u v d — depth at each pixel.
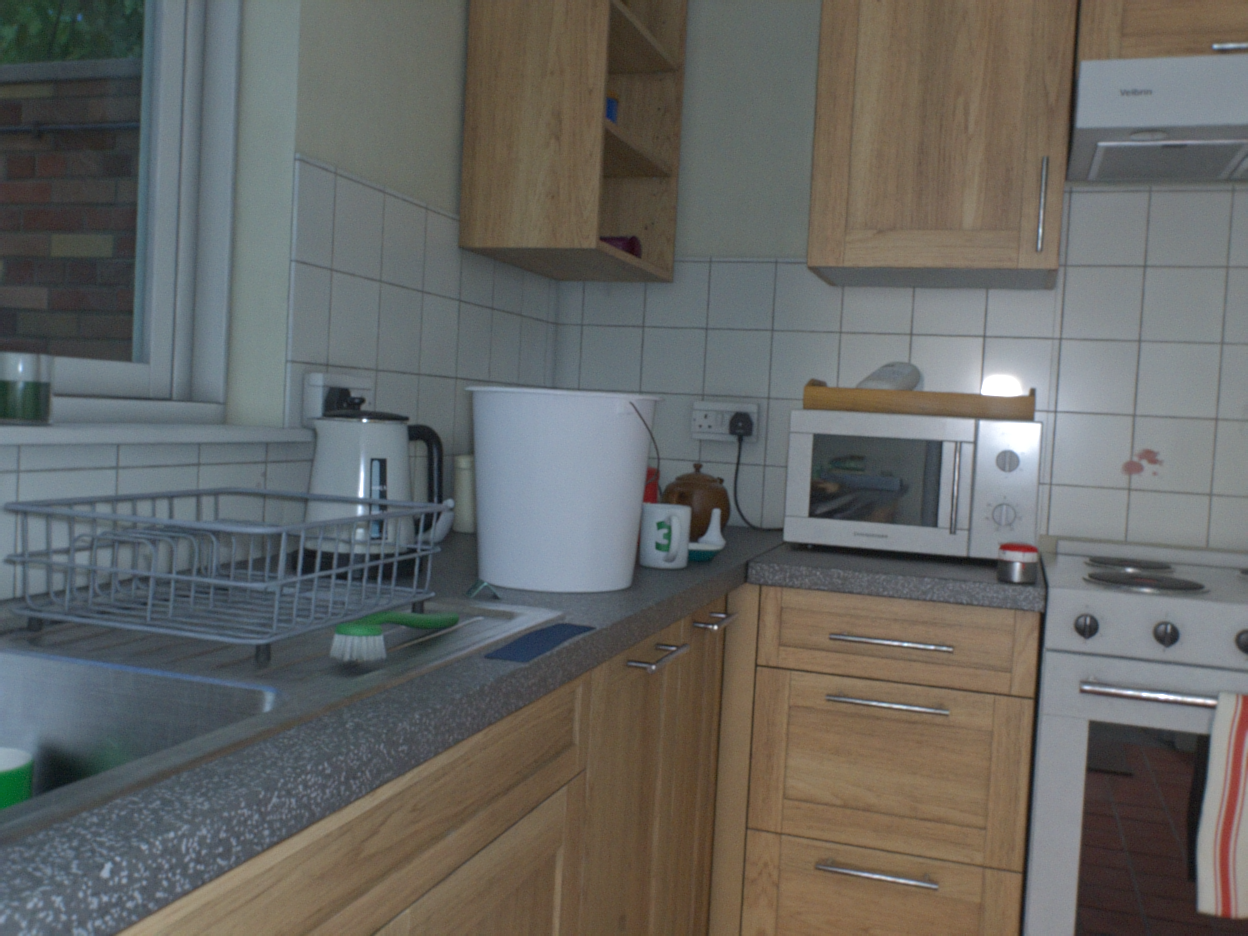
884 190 2.221
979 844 1.931
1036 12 2.123
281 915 0.824
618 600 1.501
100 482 1.405
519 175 2.207
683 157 2.664
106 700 0.999
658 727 1.720
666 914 1.802
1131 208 2.366
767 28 2.598
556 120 2.181
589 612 1.400
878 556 2.173
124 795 0.687
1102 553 2.368
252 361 1.777
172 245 1.741
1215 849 1.735
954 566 2.078
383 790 0.936
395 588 1.371
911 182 2.205
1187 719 1.805
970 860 1.936
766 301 2.602
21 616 1.189
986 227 2.165
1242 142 1.998
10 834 0.611
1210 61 1.920
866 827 1.988
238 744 0.791
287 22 1.746
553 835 1.309
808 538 2.201
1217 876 1.734
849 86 2.230
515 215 2.211
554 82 2.181
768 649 2.034
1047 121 2.121
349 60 1.872
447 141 2.203
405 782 0.970
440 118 2.171
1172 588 1.877
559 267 2.484
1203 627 1.801
